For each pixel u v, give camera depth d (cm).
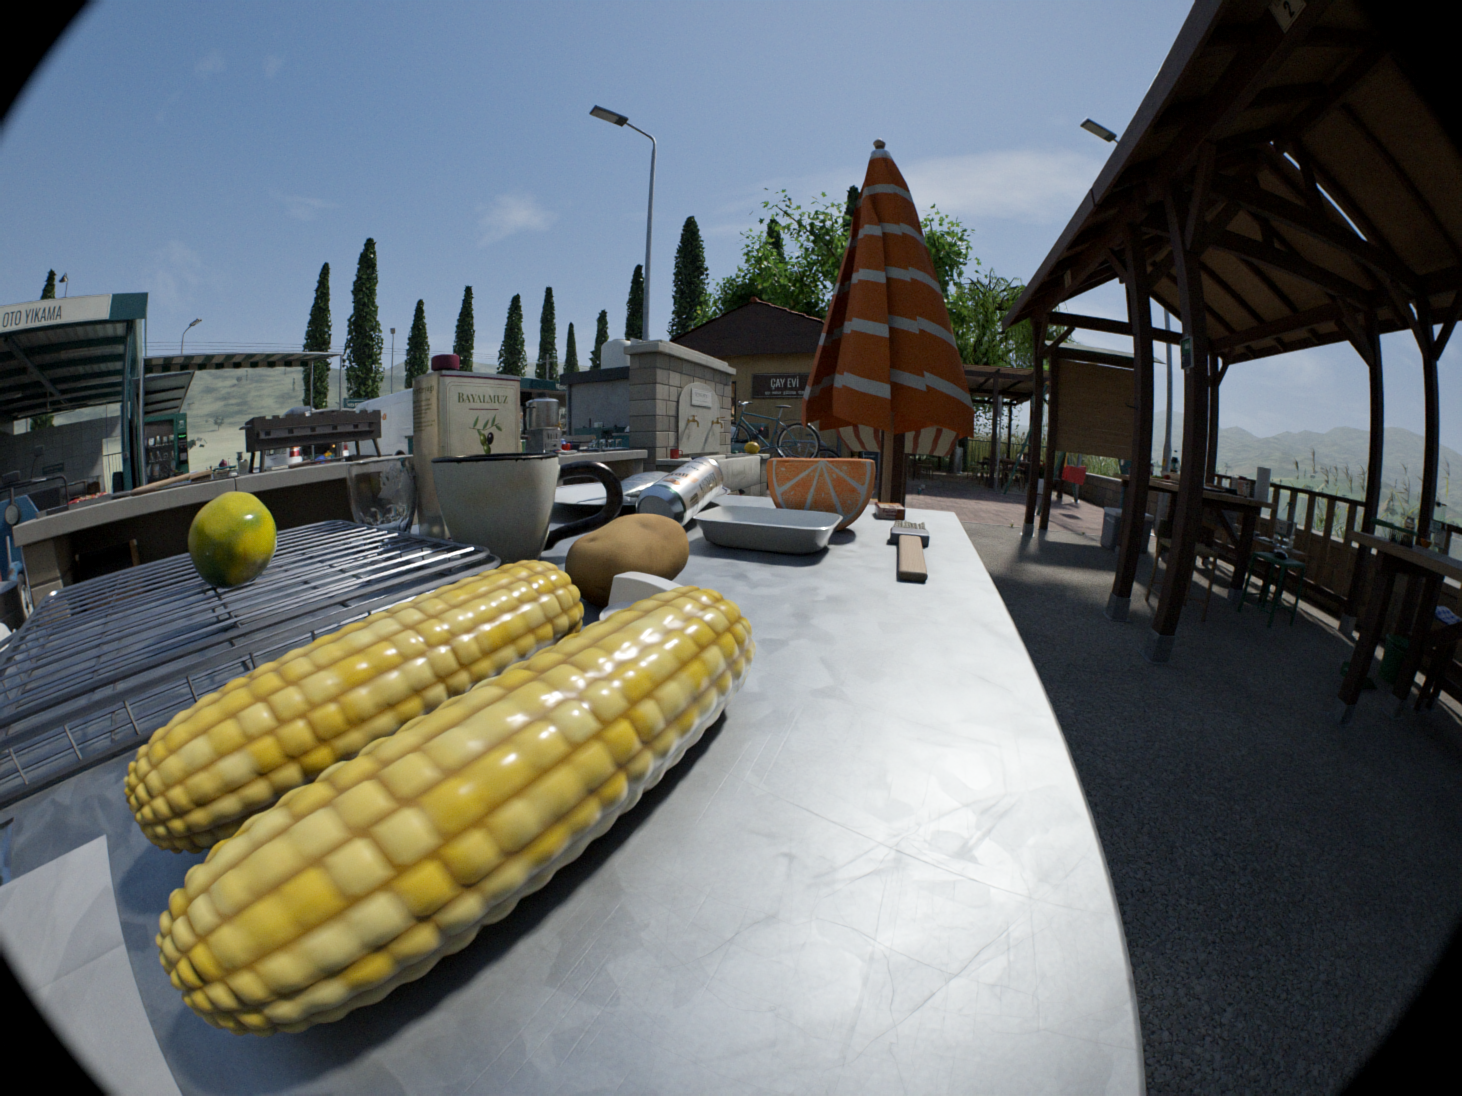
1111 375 383.4
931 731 14.9
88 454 357.5
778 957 7.0
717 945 7.3
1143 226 145.1
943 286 1132.2
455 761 7.0
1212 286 225.0
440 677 12.4
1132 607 209.5
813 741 14.8
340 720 8.9
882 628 24.2
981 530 435.5
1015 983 5.3
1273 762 66.5
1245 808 57.9
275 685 8.0
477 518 30.8
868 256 147.7
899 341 147.8
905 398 147.9
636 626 12.8
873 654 21.2
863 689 18.1
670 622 13.6
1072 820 9.4
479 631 14.2
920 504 611.7
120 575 16.2
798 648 22.0
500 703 8.7
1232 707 100.0
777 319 905.9
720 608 15.6
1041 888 7.5
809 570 35.2
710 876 9.3
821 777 12.9
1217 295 228.1
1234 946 27.3
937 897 8.1
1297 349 171.1
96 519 57.8
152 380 302.9
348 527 34.9
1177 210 101.8
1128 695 125.9
